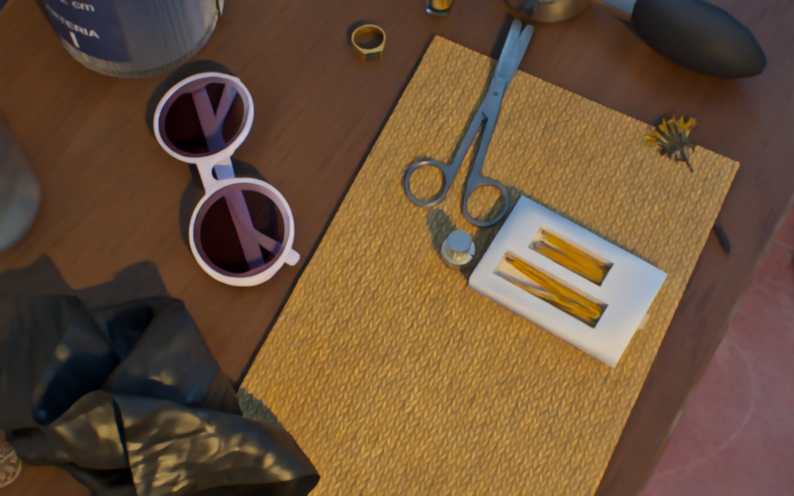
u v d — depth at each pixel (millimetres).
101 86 852
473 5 878
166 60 846
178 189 827
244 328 794
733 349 1554
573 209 821
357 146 839
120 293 801
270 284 805
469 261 796
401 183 826
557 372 783
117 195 825
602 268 799
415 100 847
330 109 848
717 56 828
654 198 825
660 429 775
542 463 763
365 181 826
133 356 727
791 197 831
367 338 789
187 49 851
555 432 769
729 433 1517
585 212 820
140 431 690
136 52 827
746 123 849
